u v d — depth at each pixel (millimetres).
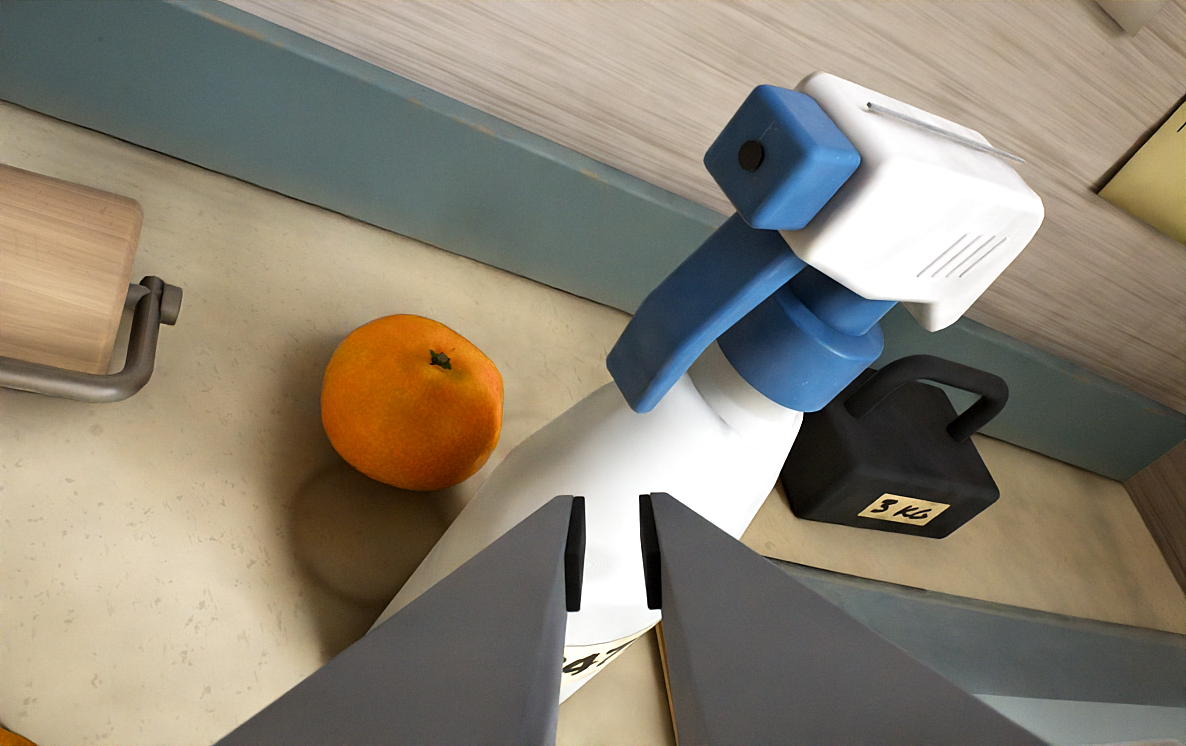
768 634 83
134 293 283
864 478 423
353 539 307
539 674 81
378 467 304
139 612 255
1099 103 476
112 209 266
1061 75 460
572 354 435
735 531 226
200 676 253
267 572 284
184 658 253
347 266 392
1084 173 512
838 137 134
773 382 188
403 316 323
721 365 197
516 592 99
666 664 339
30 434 270
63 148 349
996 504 561
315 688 74
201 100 360
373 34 397
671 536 122
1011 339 557
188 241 353
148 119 363
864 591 406
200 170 382
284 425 322
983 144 170
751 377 189
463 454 309
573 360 432
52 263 249
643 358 169
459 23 399
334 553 300
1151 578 613
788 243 147
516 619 90
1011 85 461
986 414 469
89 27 331
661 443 195
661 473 197
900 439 452
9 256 243
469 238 430
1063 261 564
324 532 303
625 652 337
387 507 323
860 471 419
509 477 214
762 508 436
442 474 309
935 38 436
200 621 263
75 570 252
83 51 337
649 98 439
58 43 333
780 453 213
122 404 294
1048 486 617
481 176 405
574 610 124
